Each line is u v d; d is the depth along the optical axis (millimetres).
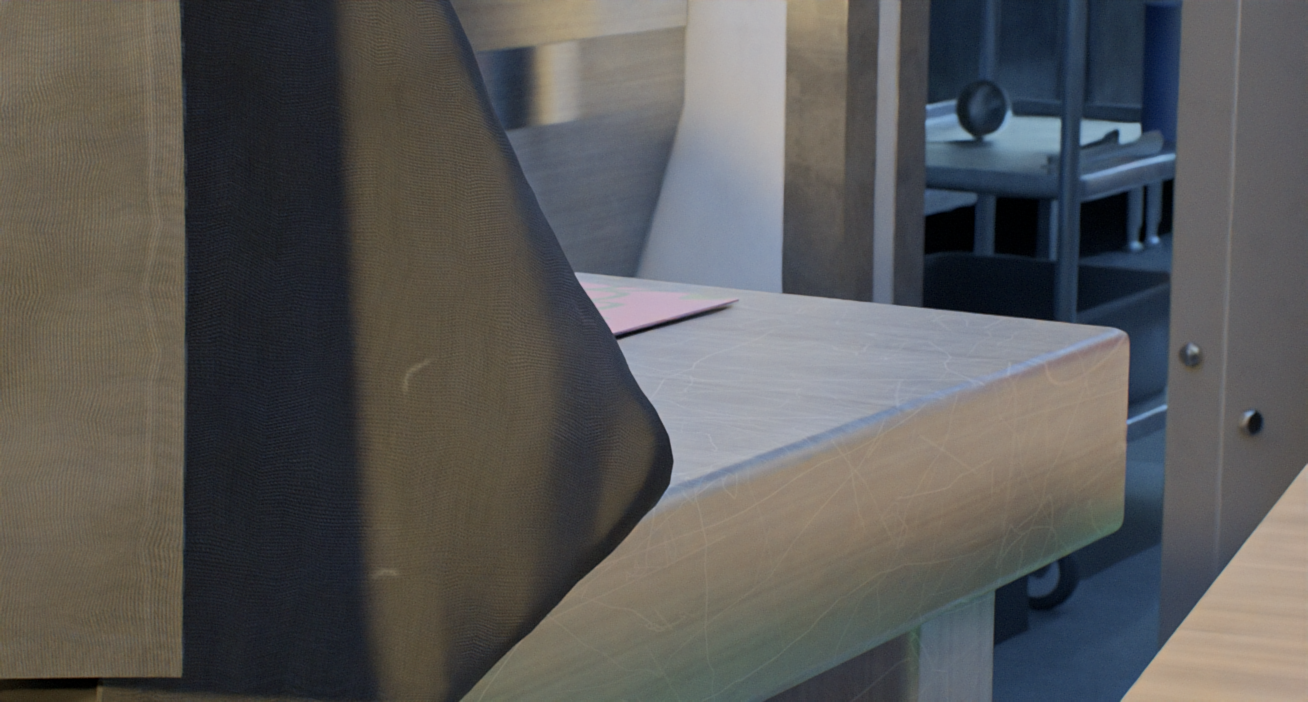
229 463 396
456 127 419
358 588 408
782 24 2226
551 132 2134
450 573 417
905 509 560
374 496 409
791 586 527
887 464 552
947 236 7121
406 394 412
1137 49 6683
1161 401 4370
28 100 377
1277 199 2116
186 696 392
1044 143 4457
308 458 403
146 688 388
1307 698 498
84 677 391
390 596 412
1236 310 2109
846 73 2206
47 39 377
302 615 404
